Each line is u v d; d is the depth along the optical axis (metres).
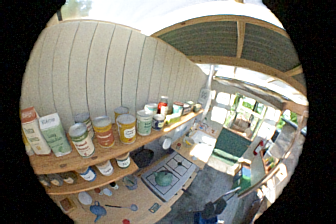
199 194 0.961
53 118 0.095
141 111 0.399
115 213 0.196
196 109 0.828
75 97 0.224
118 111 0.350
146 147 0.752
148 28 0.364
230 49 0.477
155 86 0.567
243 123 2.131
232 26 0.211
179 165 0.831
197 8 0.150
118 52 0.302
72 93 0.207
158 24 0.307
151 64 0.471
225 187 0.971
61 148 0.111
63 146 0.121
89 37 0.162
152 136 0.398
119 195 0.389
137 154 0.624
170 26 0.276
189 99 1.065
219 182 1.155
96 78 0.279
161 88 0.617
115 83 0.361
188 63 0.754
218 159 1.893
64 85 0.163
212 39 0.456
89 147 0.188
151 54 0.438
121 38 0.273
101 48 0.233
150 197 0.456
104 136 0.239
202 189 1.068
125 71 0.375
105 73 0.304
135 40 0.328
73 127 0.163
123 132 0.289
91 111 0.308
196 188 1.111
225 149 1.711
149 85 0.532
